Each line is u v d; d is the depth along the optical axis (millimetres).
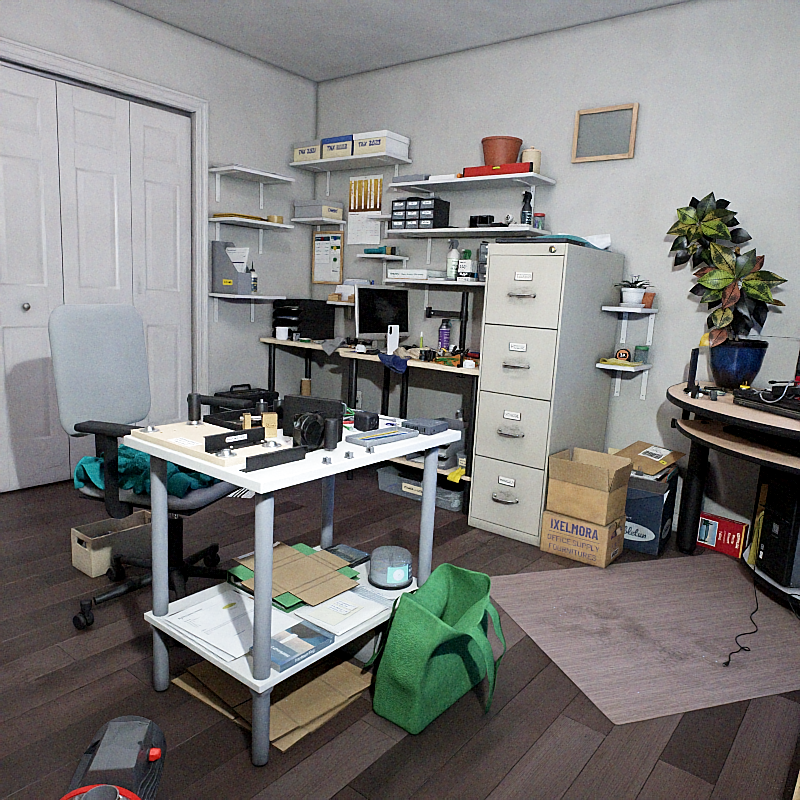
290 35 3521
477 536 2948
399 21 3263
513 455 2894
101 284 3408
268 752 1484
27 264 3107
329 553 2056
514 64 3433
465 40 3464
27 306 3103
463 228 3431
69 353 1981
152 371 3710
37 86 3028
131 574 2394
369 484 3647
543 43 3323
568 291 2705
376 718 1662
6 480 3173
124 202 3435
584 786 1467
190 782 1420
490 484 2984
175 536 2150
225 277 3803
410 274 3692
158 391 3757
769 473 2750
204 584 2346
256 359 4253
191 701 1692
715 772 1533
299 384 4591
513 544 2875
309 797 1395
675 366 3081
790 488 2309
